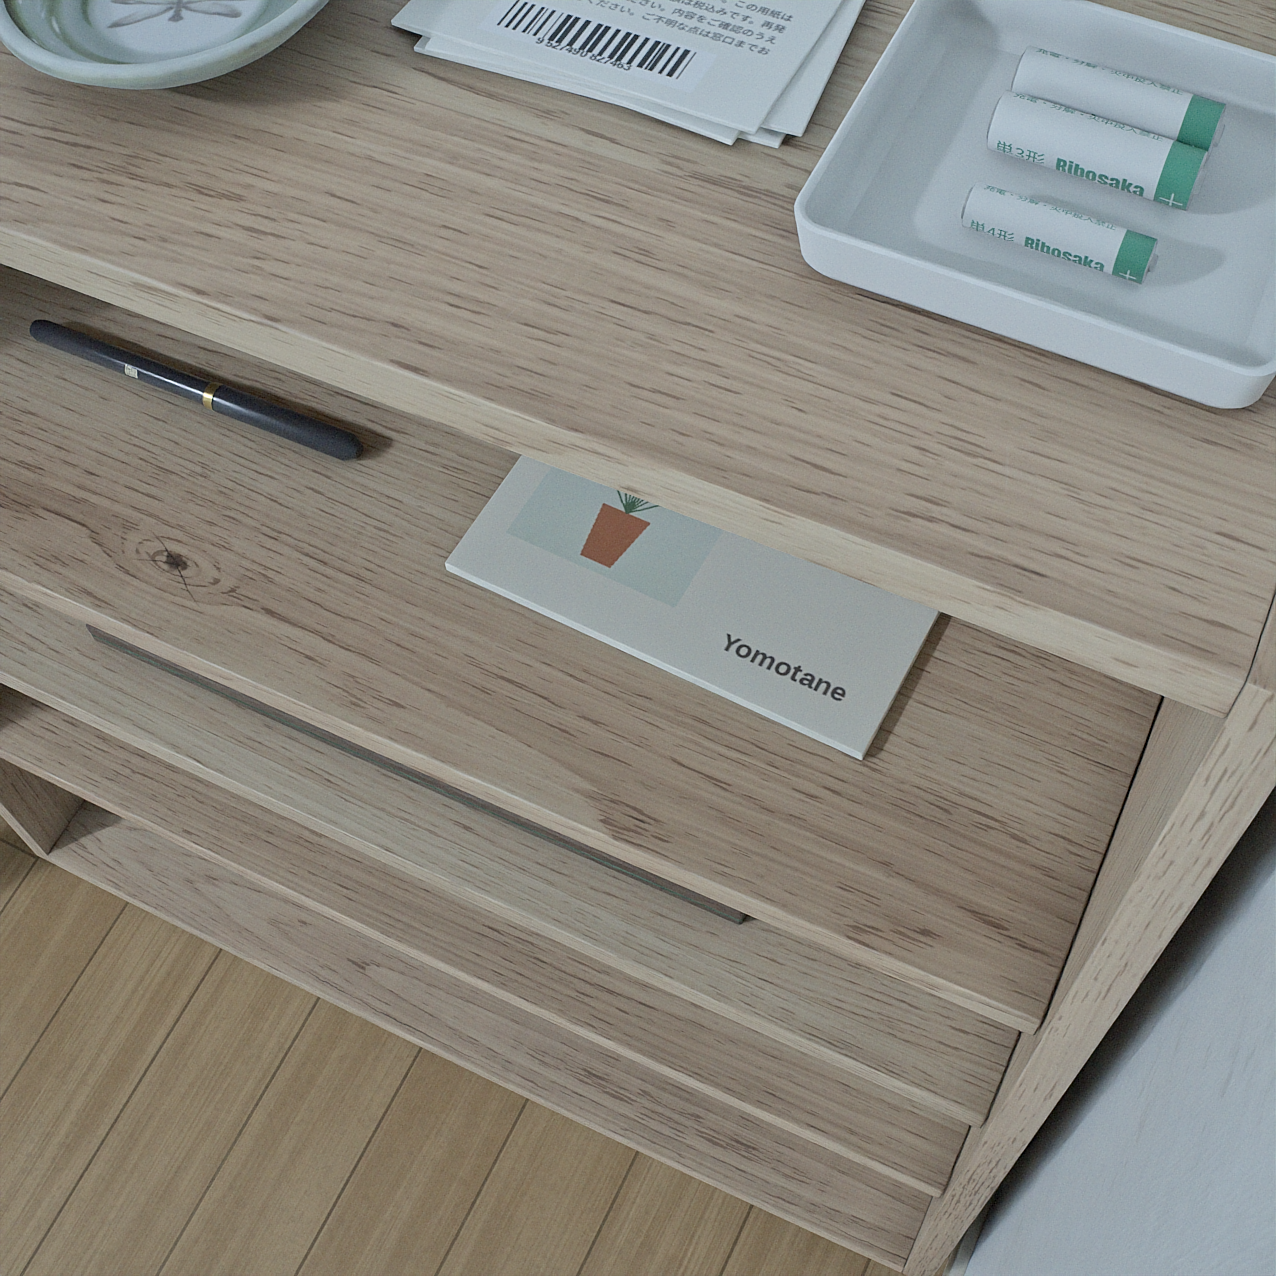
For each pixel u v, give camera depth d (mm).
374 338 367
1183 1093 399
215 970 1046
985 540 333
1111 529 334
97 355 690
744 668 605
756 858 573
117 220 390
